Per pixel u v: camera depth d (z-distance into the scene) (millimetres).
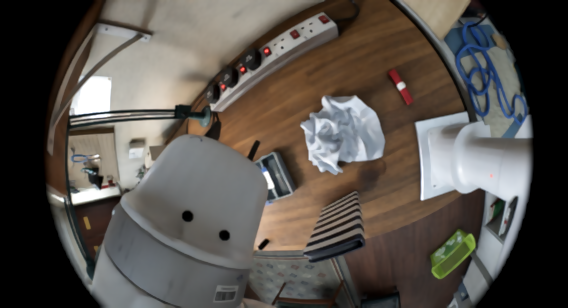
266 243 368
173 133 574
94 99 133
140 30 122
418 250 707
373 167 261
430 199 204
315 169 312
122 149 431
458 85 160
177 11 147
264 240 377
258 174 78
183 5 142
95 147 234
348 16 239
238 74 329
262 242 366
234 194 61
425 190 204
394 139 239
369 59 241
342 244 135
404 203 233
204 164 59
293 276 1233
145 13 96
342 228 170
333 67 275
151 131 494
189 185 50
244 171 70
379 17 207
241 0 201
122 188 862
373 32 224
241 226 57
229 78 311
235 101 390
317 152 281
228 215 54
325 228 201
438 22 109
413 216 222
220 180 59
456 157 123
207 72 393
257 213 69
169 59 257
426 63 182
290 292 1283
